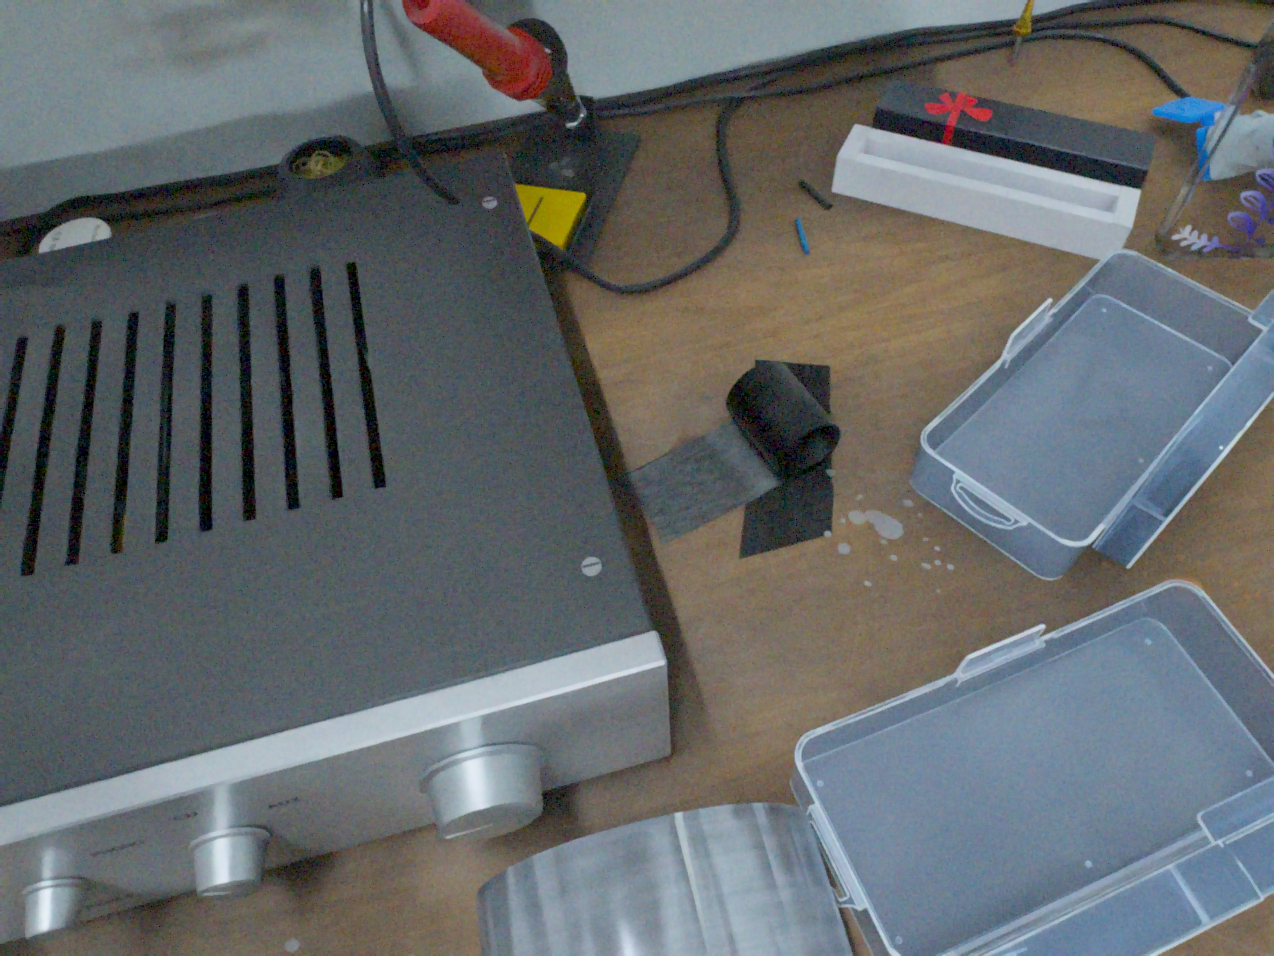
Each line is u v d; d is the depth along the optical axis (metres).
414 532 0.314
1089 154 0.537
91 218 0.543
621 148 0.604
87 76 0.547
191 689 0.285
